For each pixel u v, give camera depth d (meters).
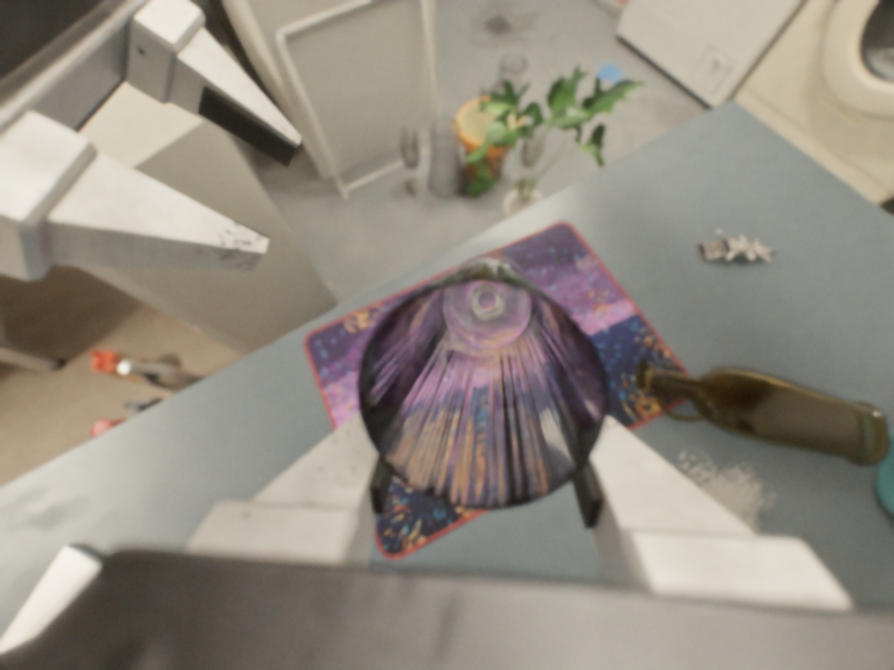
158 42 0.100
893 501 0.330
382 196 1.502
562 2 1.945
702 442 0.362
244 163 0.713
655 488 0.067
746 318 0.409
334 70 1.203
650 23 1.631
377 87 1.330
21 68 0.074
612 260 0.442
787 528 0.333
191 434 0.382
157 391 1.227
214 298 0.871
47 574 0.330
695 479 0.350
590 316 0.414
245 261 0.100
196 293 0.822
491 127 0.948
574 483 0.081
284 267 0.989
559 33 1.851
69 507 0.359
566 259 0.443
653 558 0.053
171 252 0.087
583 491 0.074
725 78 1.489
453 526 0.341
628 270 0.436
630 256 0.443
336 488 0.070
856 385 0.378
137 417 0.390
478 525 0.342
